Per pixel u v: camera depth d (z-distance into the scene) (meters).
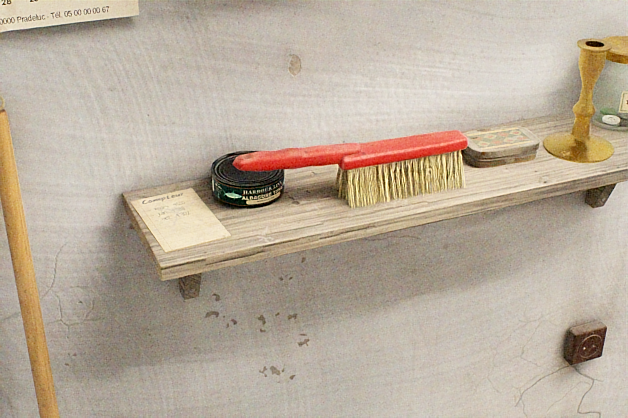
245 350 1.353
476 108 1.314
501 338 1.547
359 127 1.255
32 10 1.010
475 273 1.458
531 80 1.329
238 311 1.316
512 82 1.318
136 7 1.052
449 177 1.175
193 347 1.315
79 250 1.179
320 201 1.150
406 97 1.262
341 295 1.374
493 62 1.290
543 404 1.667
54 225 1.150
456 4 1.227
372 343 1.442
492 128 1.271
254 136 1.201
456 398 1.572
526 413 1.660
